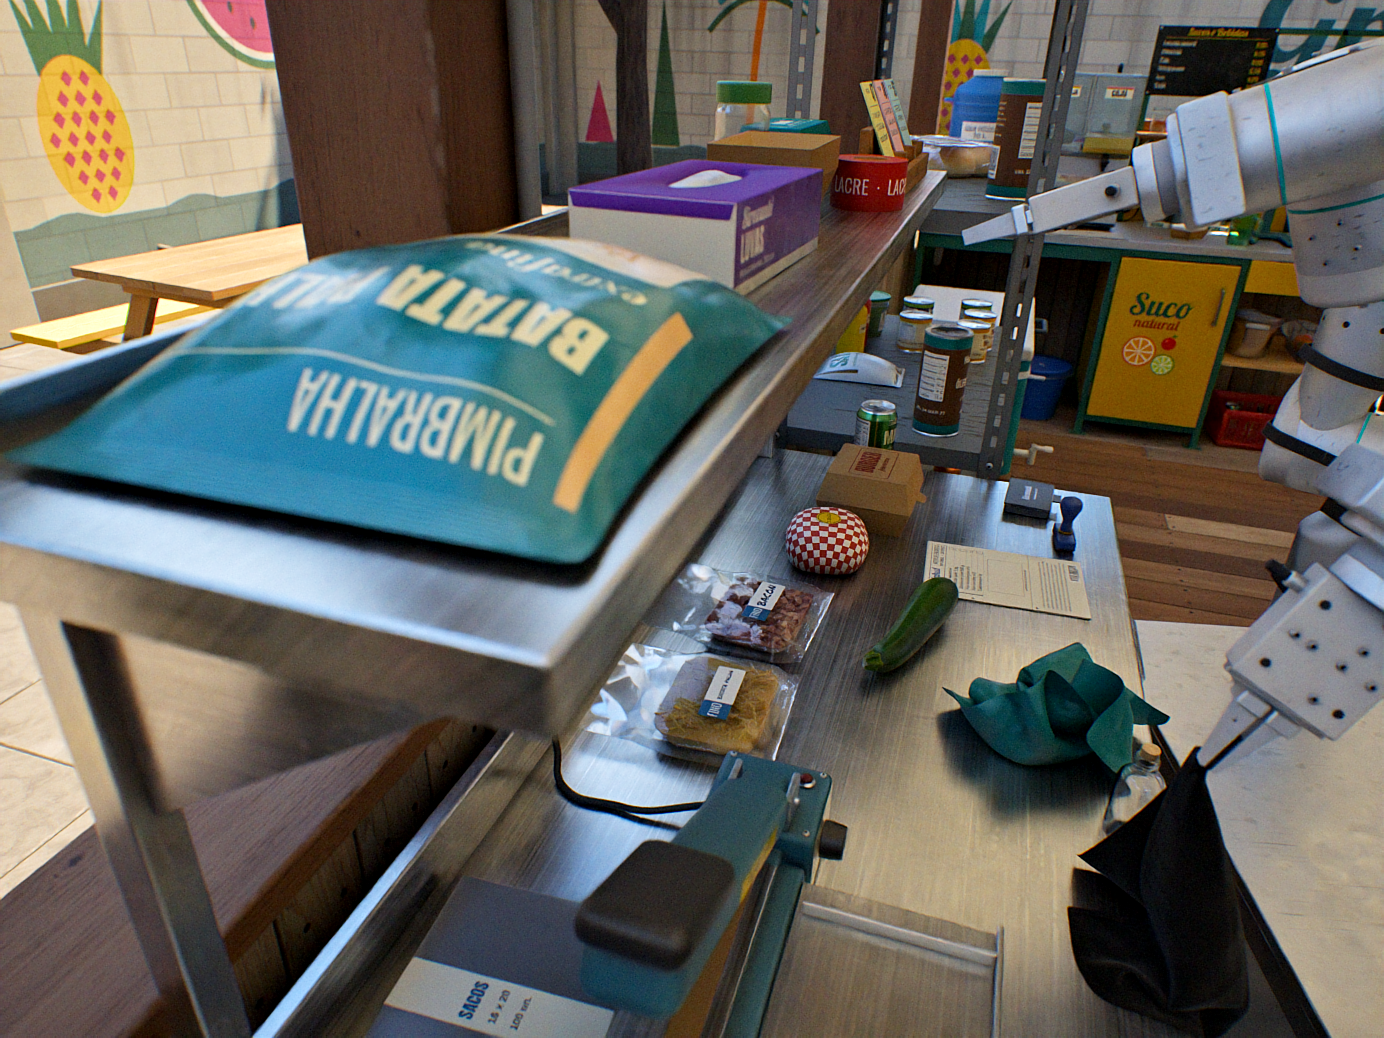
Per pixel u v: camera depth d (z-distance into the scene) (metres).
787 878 0.718
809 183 0.726
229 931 0.587
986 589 1.213
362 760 0.724
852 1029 0.608
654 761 0.905
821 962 0.653
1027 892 0.776
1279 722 0.608
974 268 4.611
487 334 0.350
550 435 0.321
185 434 0.336
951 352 1.578
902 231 0.905
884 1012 0.620
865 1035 0.605
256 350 0.350
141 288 3.403
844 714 0.978
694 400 0.409
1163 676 1.373
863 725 0.963
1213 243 3.764
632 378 0.364
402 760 0.751
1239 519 3.423
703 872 0.485
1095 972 0.701
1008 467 2.828
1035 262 1.431
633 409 0.356
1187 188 0.745
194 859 0.445
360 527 0.315
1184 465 3.870
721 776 0.780
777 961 0.654
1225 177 0.716
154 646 0.364
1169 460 3.914
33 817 1.963
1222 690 1.346
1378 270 0.792
